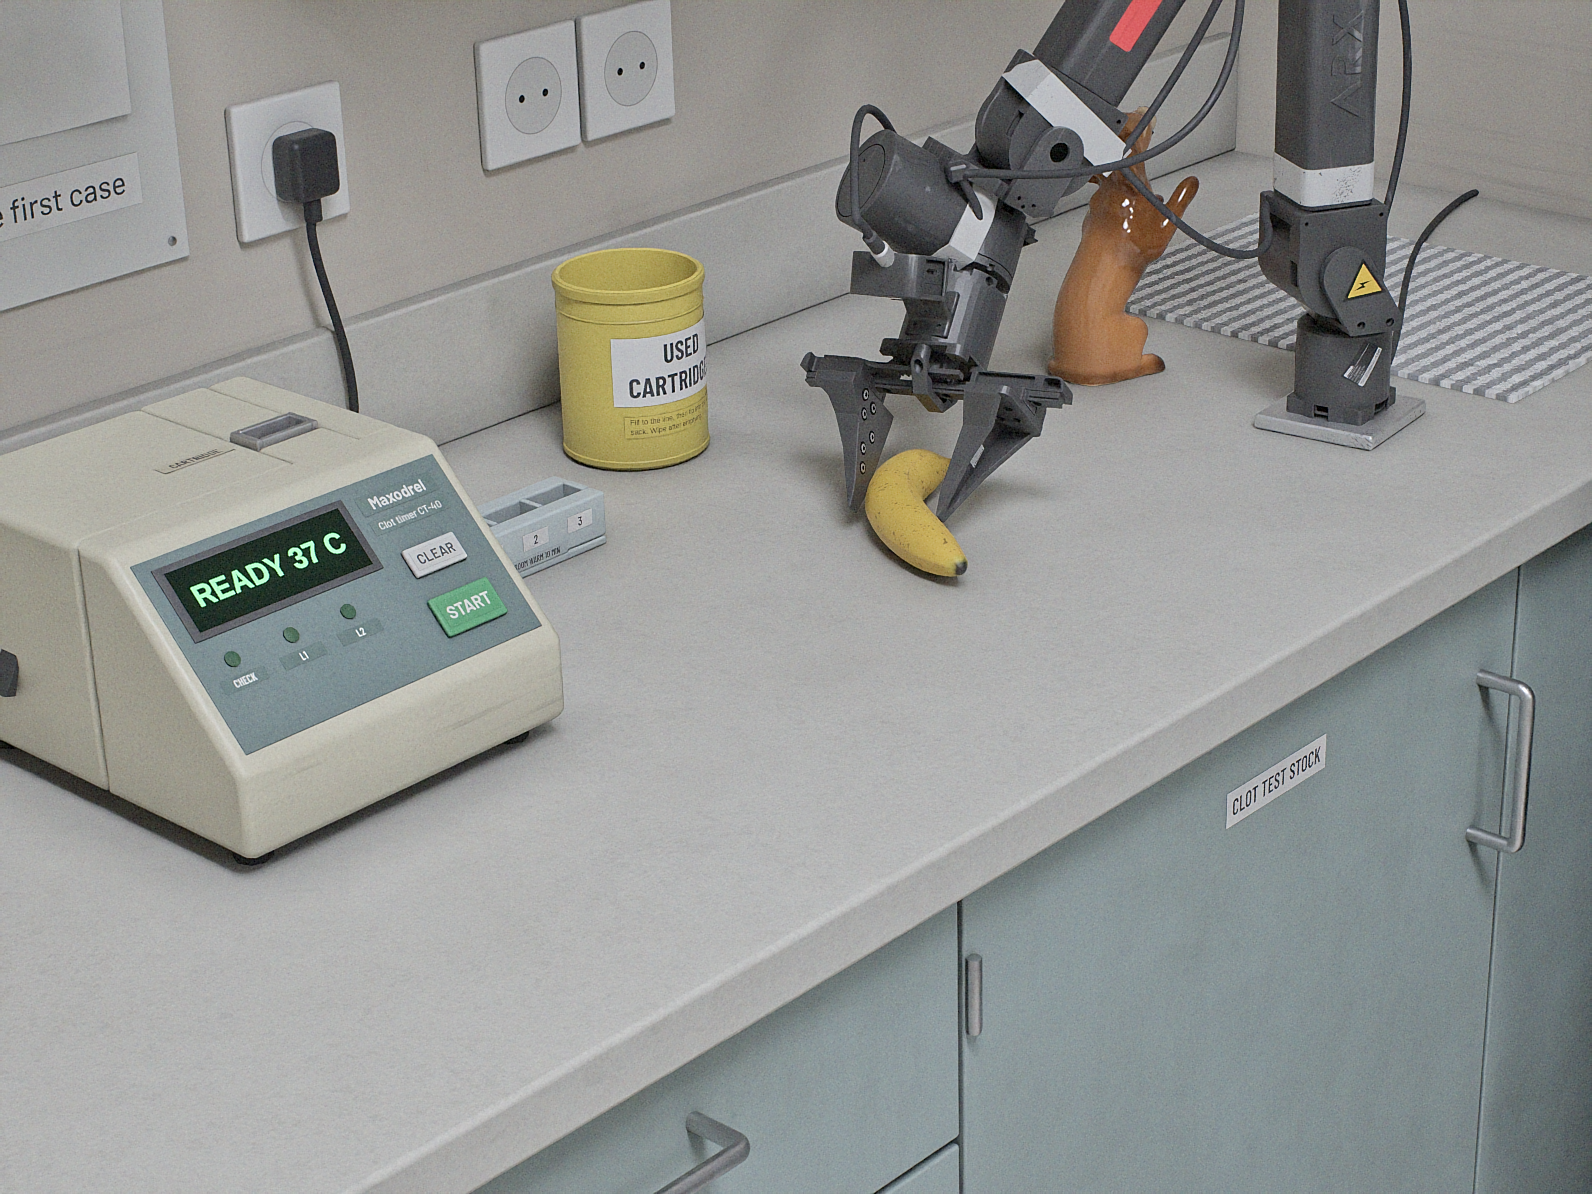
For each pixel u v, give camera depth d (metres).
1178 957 1.721
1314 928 1.833
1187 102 2.541
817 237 2.232
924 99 2.312
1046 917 1.608
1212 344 2.150
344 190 1.899
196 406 1.648
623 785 1.549
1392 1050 1.953
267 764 1.449
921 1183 1.583
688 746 1.588
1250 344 2.148
